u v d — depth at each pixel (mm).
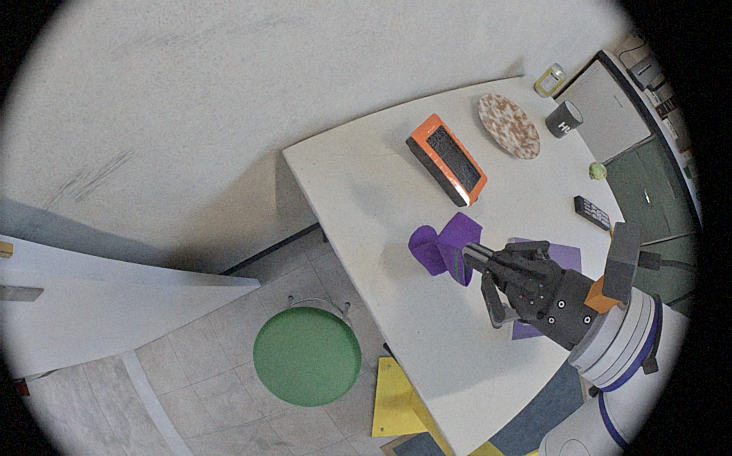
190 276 479
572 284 139
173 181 321
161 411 812
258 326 990
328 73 297
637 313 77
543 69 559
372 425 885
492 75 491
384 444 855
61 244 224
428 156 340
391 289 340
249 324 989
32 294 113
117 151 201
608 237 389
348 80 330
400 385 931
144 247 423
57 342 243
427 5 223
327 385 536
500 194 391
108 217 275
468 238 357
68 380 736
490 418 284
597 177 411
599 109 722
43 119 93
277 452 818
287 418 879
